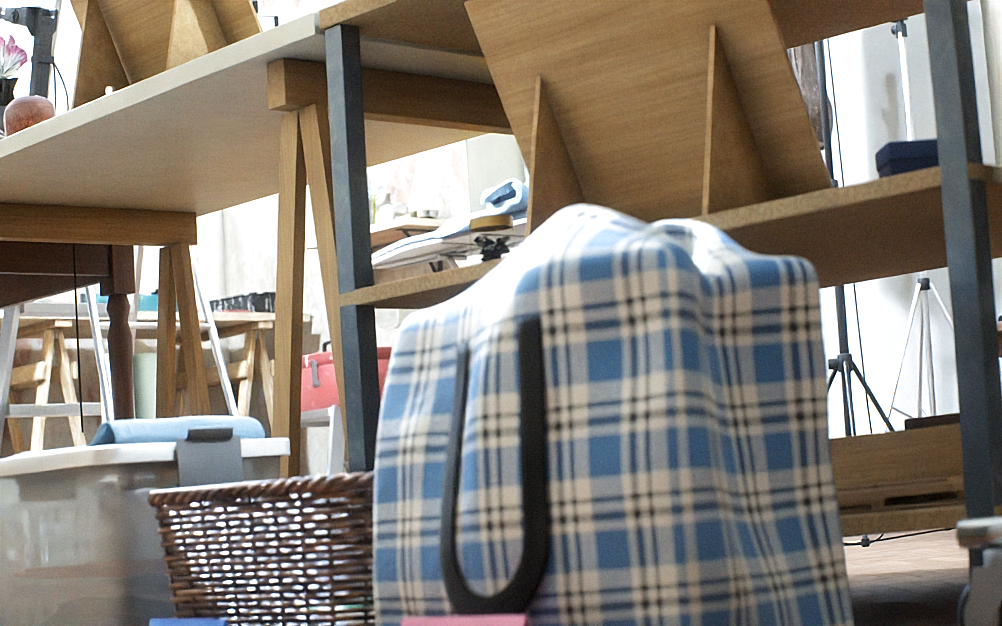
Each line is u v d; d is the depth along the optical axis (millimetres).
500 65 2369
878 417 5237
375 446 2498
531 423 1624
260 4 7346
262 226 7316
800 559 1664
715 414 1614
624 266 1587
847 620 1680
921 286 4854
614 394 1587
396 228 6449
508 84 2374
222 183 3636
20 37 6892
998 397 1835
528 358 1633
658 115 2244
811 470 1692
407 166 6718
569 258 1616
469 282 2353
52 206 3688
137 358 4702
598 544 1580
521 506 1624
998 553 1588
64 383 6274
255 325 6826
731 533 1578
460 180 6522
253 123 3107
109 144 3160
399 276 6743
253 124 3115
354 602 1875
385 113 2804
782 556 1649
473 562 1658
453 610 1697
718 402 1638
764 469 1663
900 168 1979
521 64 2346
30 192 3529
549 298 1624
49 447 6816
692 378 1564
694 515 1540
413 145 3428
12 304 4422
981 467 1820
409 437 1769
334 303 2644
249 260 7374
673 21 2172
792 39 2839
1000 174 1883
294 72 2684
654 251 1576
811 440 1695
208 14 2892
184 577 2030
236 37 2906
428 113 2867
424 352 1793
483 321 1698
